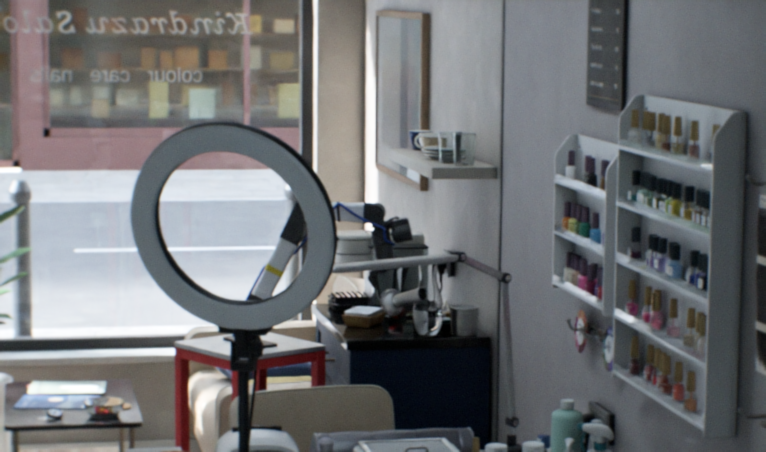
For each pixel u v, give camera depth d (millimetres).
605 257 4681
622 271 4597
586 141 5014
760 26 3863
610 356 4786
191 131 3233
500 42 5930
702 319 4072
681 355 4325
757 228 3671
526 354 5696
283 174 3216
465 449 5048
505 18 5865
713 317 3985
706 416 4013
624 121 4545
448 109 6659
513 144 5799
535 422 5611
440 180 6806
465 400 6083
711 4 4132
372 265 4796
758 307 3683
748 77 3931
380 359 6008
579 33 5101
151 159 3271
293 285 3289
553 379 5413
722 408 4018
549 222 5423
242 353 3362
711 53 4138
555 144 5348
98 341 8259
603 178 4763
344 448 4982
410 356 6026
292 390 5534
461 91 6460
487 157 6122
